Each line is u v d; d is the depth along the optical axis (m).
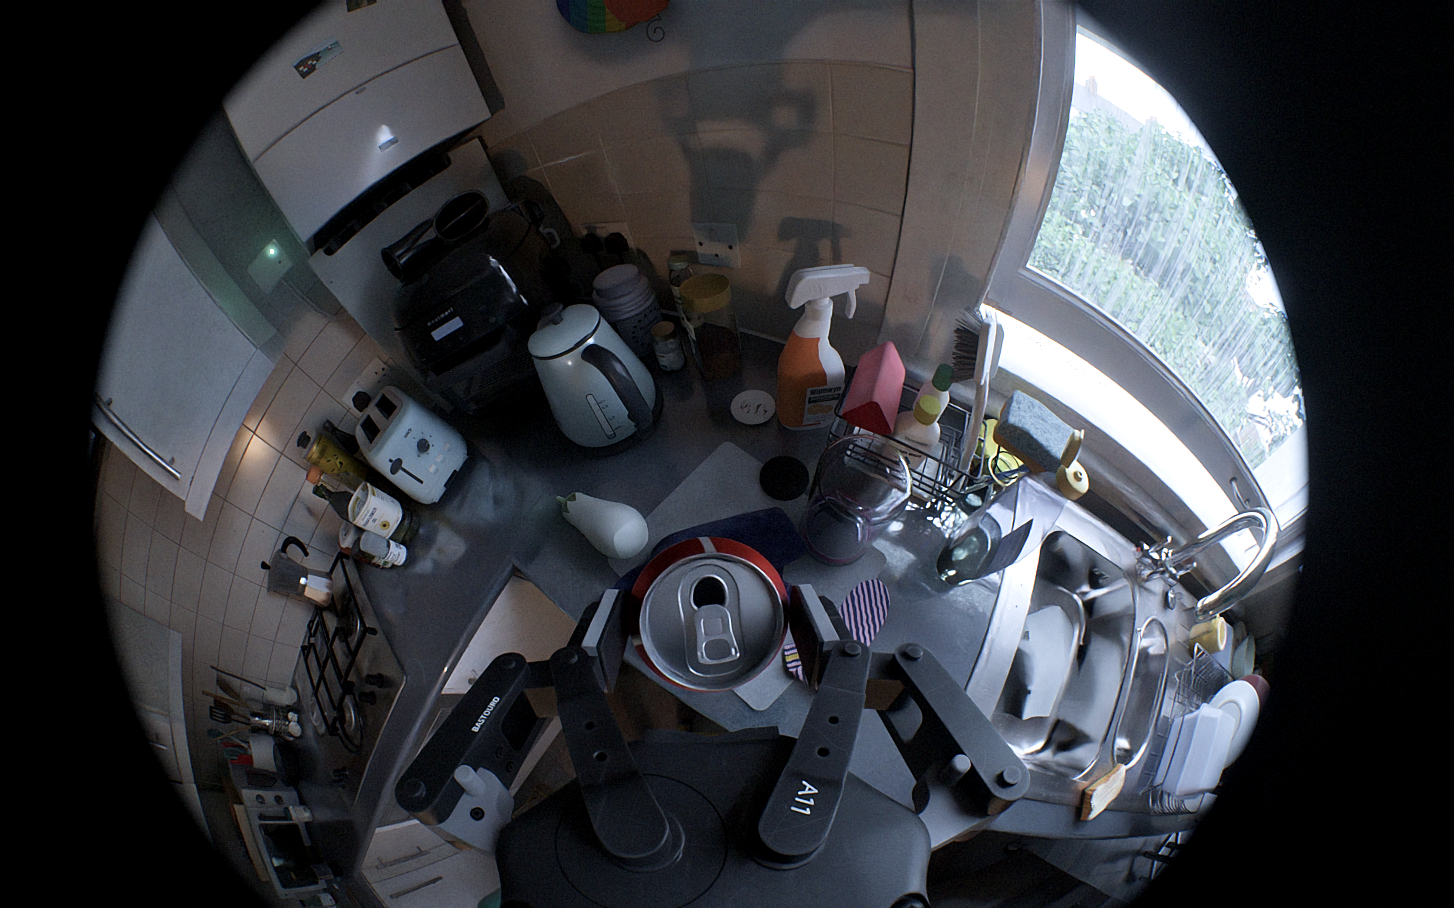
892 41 0.106
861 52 0.138
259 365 0.205
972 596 0.363
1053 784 0.173
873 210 0.321
